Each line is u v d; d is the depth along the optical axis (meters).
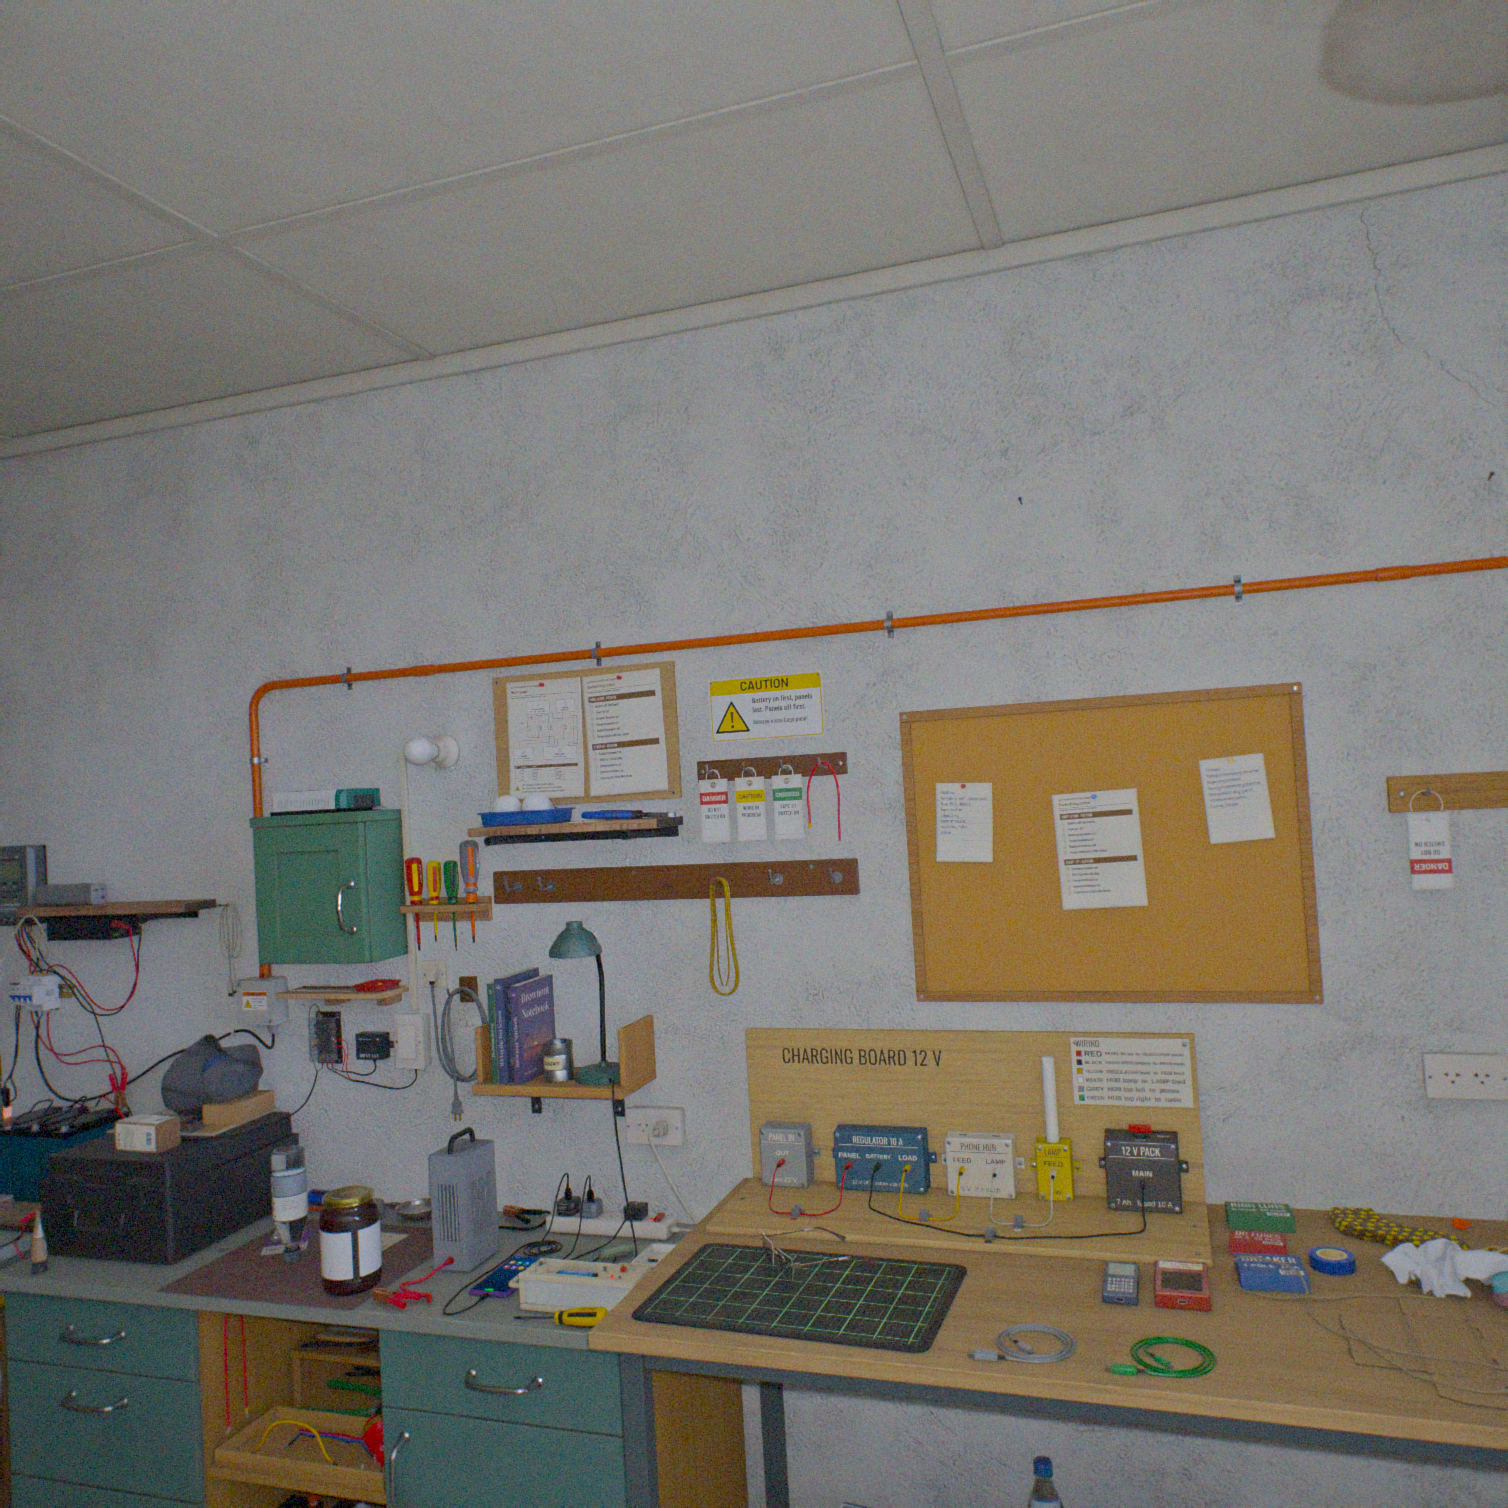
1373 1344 1.581
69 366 2.590
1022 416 2.251
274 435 2.802
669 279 2.317
